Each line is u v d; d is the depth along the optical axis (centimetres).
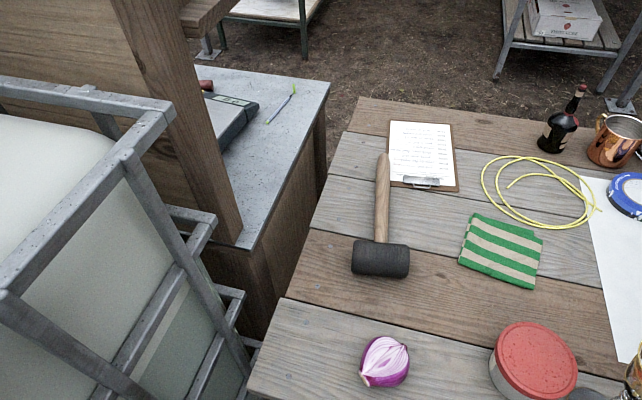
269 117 94.4
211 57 280.3
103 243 35.1
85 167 34.4
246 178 80.7
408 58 275.5
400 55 278.9
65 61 47.2
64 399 34.1
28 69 50.1
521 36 233.6
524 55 274.5
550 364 52.6
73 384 34.8
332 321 64.9
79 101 39.1
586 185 83.5
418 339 62.6
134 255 39.7
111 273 36.9
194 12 44.0
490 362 58.3
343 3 340.3
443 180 85.3
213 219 51.1
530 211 79.5
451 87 250.1
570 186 83.8
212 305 54.6
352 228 77.7
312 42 294.5
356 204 81.9
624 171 86.4
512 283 68.2
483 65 266.9
